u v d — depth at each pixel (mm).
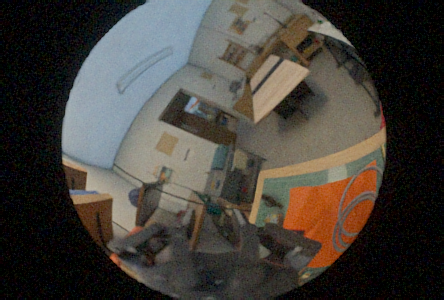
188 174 1491
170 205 1085
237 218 84
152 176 1239
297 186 290
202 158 1665
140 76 875
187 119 2908
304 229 167
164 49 980
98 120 474
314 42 627
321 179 210
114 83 512
